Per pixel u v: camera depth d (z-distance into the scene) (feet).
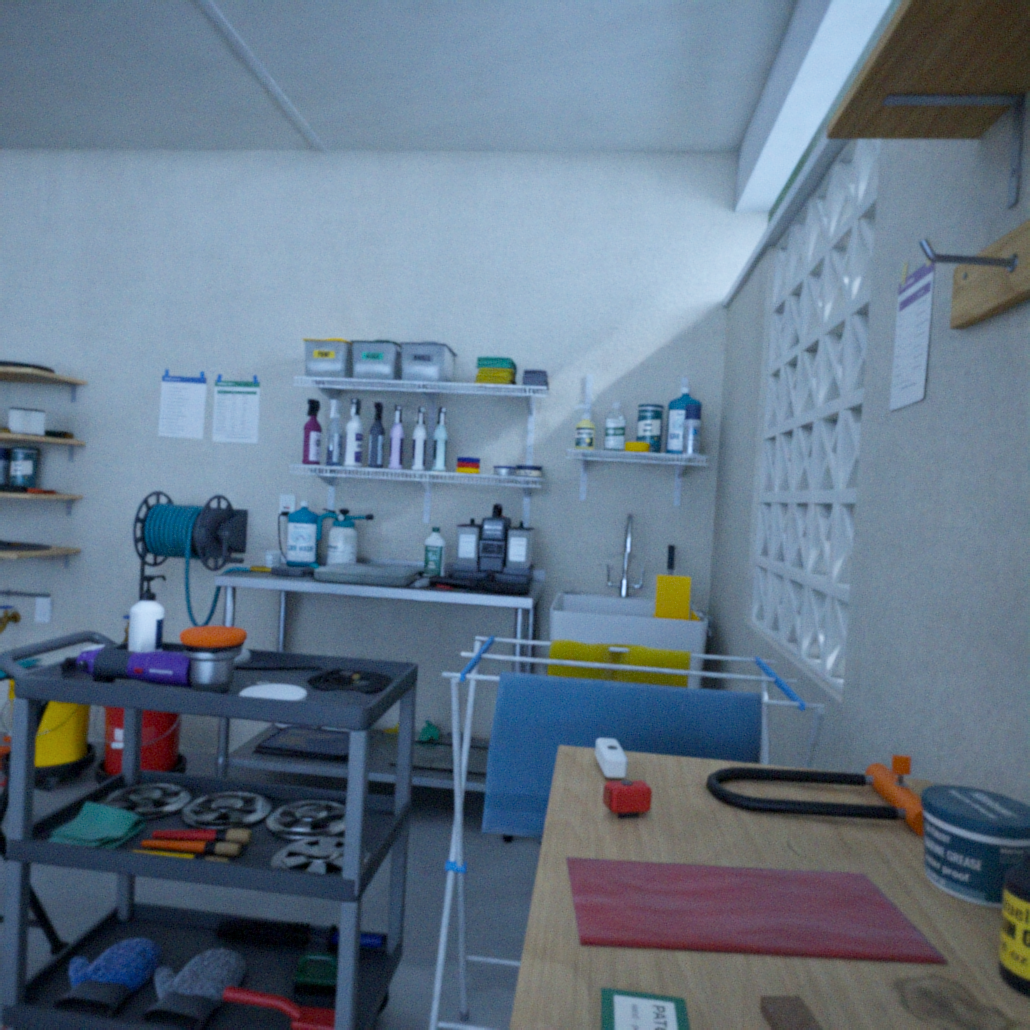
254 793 6.210
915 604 3.784
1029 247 2.814
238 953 5.778
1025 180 2.995
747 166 9.619
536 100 9.436
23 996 5.145
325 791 6.139
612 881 2.365
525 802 4.558
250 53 8.717
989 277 3.101
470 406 11.004
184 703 4.874
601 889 2.312
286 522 11.361
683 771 3.414
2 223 11.804
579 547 10.860
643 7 7.549
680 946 2.038
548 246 10.828
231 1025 5.156
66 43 8.770
